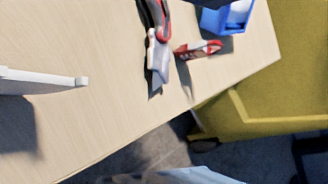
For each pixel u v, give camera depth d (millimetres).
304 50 1160
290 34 1133
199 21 471
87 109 272
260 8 719
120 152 1155
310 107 1297
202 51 398
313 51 1157
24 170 228
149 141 1309
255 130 1383
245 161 2070
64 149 249
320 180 2984
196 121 1489
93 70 284
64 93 256
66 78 216
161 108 365
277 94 1286
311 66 1192
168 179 62
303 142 2998
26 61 239
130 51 332
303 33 1124
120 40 320
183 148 1511
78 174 988
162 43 363
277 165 2564
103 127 285
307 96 1270
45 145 238
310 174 2981
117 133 299
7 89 213
